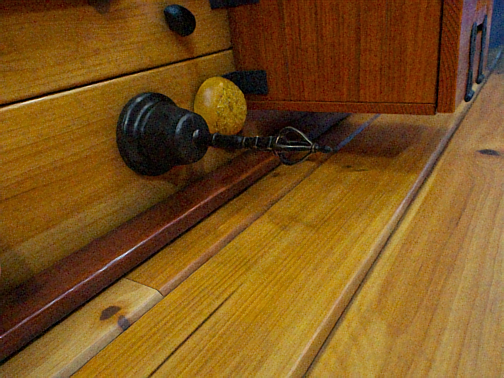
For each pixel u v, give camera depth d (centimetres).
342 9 41.1
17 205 31.1
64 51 32.5
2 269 30.8
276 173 51.6
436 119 64.4
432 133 58.6
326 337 26.4
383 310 27.3
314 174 50.0
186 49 43.7
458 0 35.0
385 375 22.7
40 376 25.5
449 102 38.6
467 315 26.0
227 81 46.2
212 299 30.5
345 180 47.3
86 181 35.7
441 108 39.2
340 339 25.5
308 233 37.5
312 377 23.1
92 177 36.2
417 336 24.9
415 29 38.2
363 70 42.4
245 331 27.1
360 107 44.1
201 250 36.9
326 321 27.2
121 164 38.6
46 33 31.2
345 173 49.1
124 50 37.2
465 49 39.4
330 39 43.0
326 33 42.9
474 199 39.6
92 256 34.2
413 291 28.7
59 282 31.2
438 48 37.8
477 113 64.7
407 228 36.3
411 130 60.9
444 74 37.9
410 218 37.8
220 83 45.3
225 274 33.2
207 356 25.5
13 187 30.6
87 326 29.3
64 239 34.7
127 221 39.5
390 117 68.4
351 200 42.5
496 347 23.5
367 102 43.7
